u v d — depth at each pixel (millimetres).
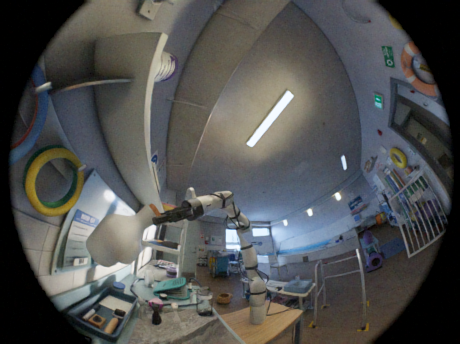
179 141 900
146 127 177
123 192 347
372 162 1016
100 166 162
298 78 868
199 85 536
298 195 3699
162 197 1378
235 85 1079
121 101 103
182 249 674
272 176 2621
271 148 1924
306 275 1196
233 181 2762
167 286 268
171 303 160
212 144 1858
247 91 1143
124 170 282
